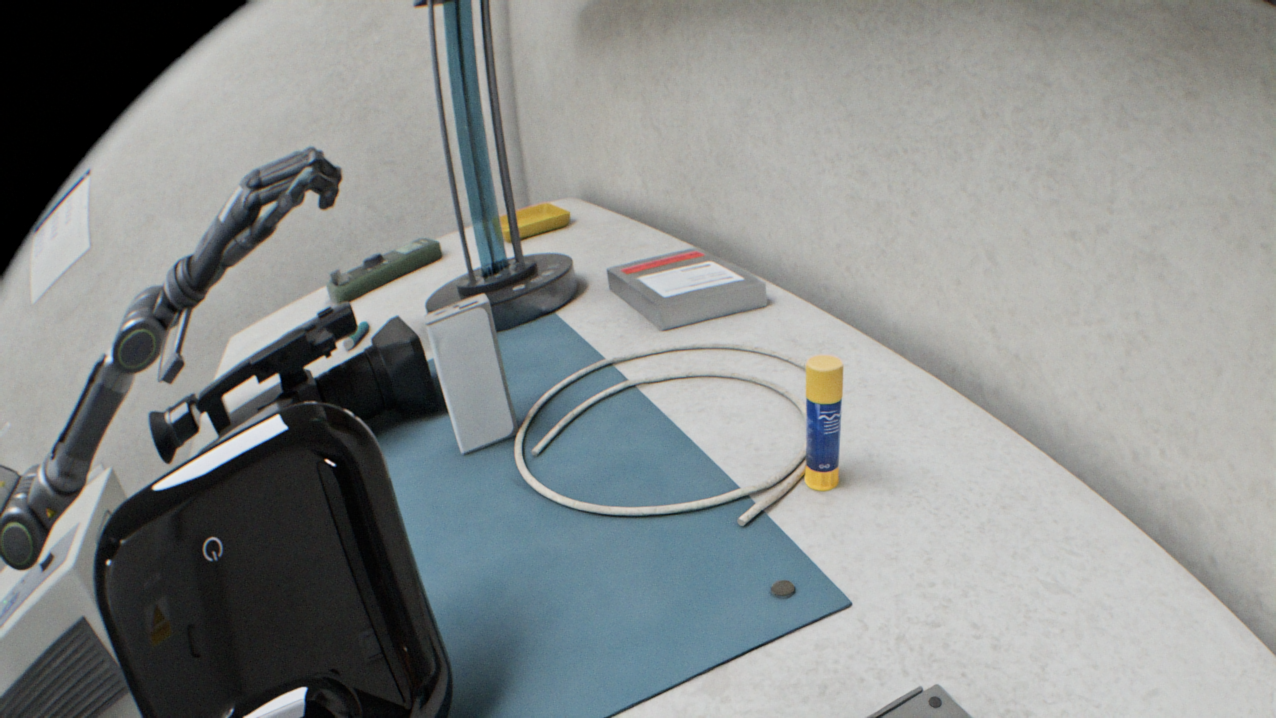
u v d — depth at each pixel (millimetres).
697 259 629
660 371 528
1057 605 375
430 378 474
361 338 651
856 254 543
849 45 378
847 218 523
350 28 622
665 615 369
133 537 210
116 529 205
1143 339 357
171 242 769
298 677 271
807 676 348
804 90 455
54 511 459
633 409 489
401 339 449
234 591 243
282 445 226
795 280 640
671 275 601
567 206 921
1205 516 384
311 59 635
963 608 373
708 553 395
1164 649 357
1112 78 242
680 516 415
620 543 402
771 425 475
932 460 450
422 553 407
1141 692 341
